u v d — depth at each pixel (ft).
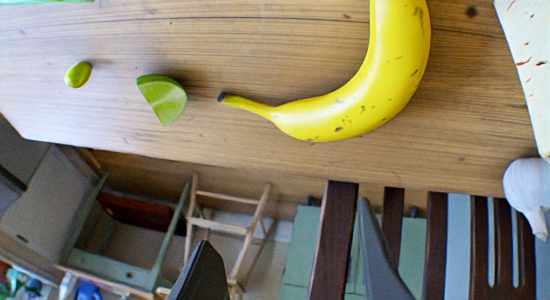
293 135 0.874
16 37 0.897
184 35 0.787
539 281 1.598
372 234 0.284
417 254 5.436
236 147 1.128
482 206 1.140
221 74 0.870
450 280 2.090
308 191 6.493
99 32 0.826
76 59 0.931
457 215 2.317
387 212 1.180
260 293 6.939
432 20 0.618
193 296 0.347
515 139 0.815
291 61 0.789
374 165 1.048
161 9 0.735
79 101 1.108
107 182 8.461
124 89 1.002
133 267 6.191
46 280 6.395
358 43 0.707
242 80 0.873
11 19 0.837
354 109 0.724
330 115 0.771
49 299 6.656
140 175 7.591
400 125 0.880
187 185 7.203
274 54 0.782
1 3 0.683
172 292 0.341
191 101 0.984
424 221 5.769
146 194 8.446
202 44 0.800
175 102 0.909
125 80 0.966
